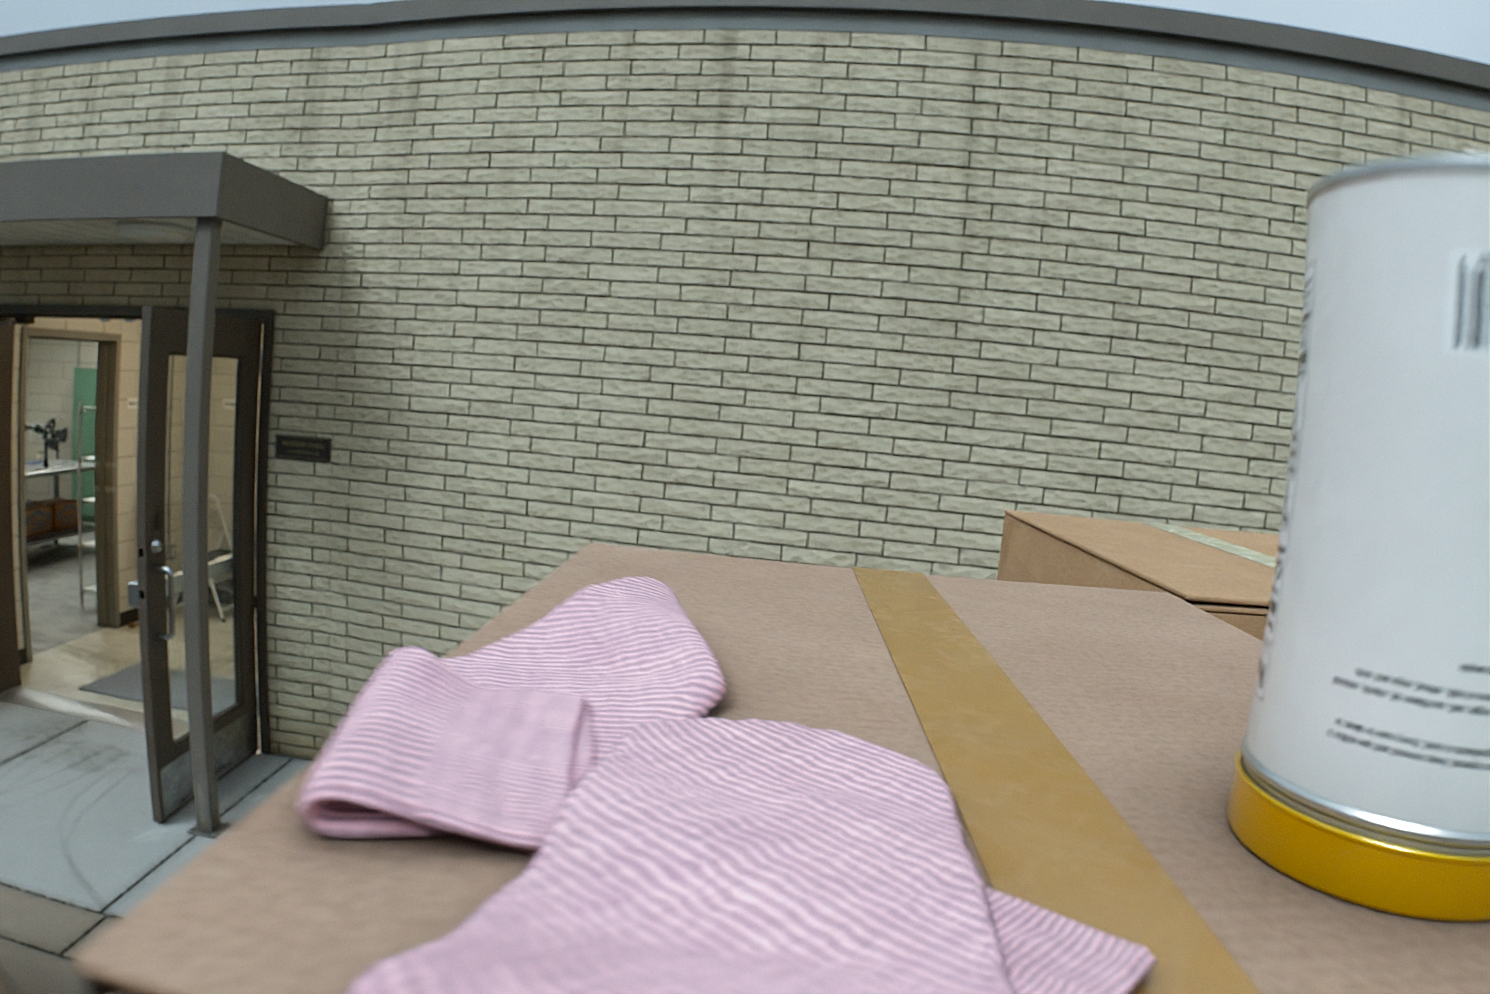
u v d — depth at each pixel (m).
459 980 0.128
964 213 3.587
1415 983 0.163
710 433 3.865
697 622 0.446
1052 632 0.486
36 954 2.464
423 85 3.951
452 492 4.110
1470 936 0.179
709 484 3.888
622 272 3.866
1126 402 3.544
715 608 0.479
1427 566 0.189
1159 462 3.542
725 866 0.190
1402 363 0.193
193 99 4.020
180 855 3.287
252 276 4.121
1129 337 3.516
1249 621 0.630
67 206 3.167
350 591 4.264
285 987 0.145
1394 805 0.193
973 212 3.580
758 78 3.679
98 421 5.816
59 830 3.254
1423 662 0.189
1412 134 3.197
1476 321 0.179
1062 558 0.906
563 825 0.205
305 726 4.374
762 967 0.153
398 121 3.989
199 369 3.273
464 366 4.039
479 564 4.119
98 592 5.961
